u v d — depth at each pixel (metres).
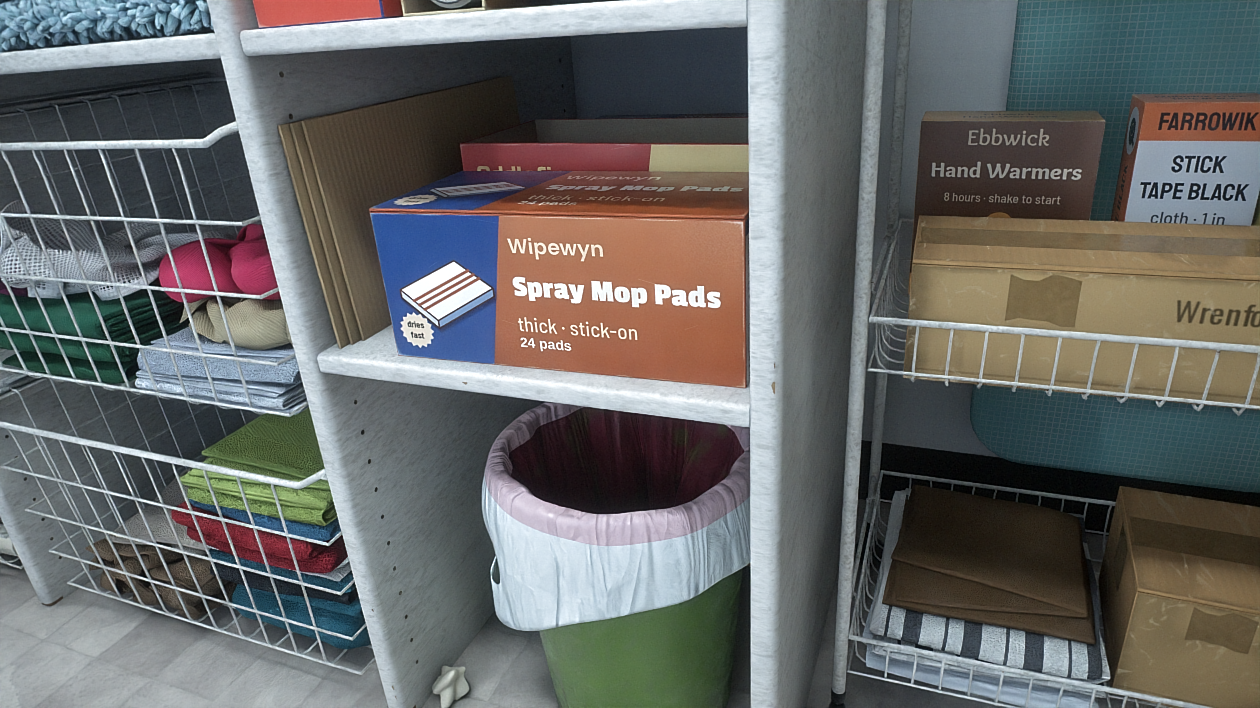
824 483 0.807
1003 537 0.841
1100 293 0.567
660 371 0.585
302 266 0.654
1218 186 0.678
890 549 0.863
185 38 0.594
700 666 0.759
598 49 1.053
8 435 0.997
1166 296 0.553
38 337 0.880
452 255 0.605
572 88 1.079
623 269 0.561
